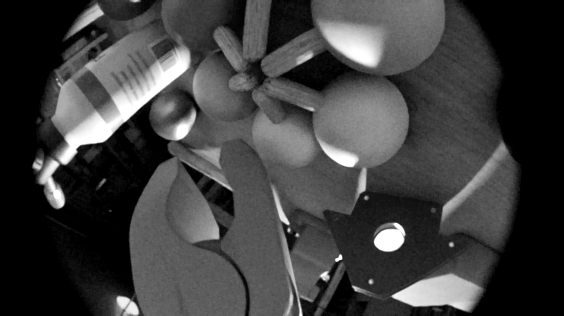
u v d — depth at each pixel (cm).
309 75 16.3
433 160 15.2
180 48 17.8
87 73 12.5
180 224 11.1
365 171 20.9
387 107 10.1
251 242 8.3
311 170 26.0
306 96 11.5
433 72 10.7
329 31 7.5
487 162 11.9
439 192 17.0
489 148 11.2
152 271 7.7
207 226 15.2
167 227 9.1
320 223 34.8
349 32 6.8
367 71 8.4
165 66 17.3
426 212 18.0
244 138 28.9
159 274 7.6
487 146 11.2
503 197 12.5
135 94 15.9
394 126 10.3
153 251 8.3
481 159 12.2
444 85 10.8
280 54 9.6
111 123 15.0
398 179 19.1
